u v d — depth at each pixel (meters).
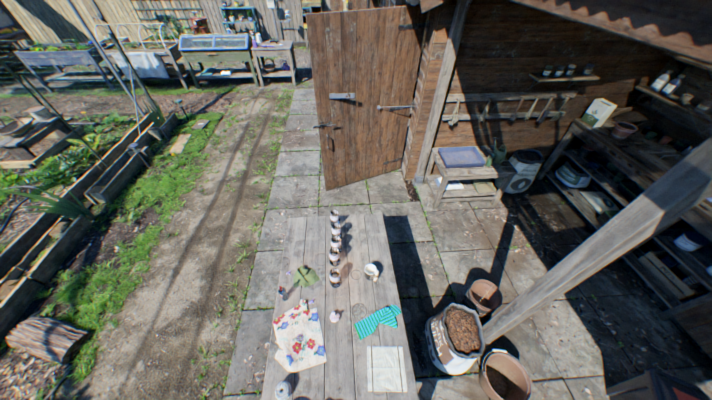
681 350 2.002
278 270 2.482
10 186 3.173
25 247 2.551
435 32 2.162
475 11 2.075
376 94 2.592
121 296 2.298
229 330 2.100
